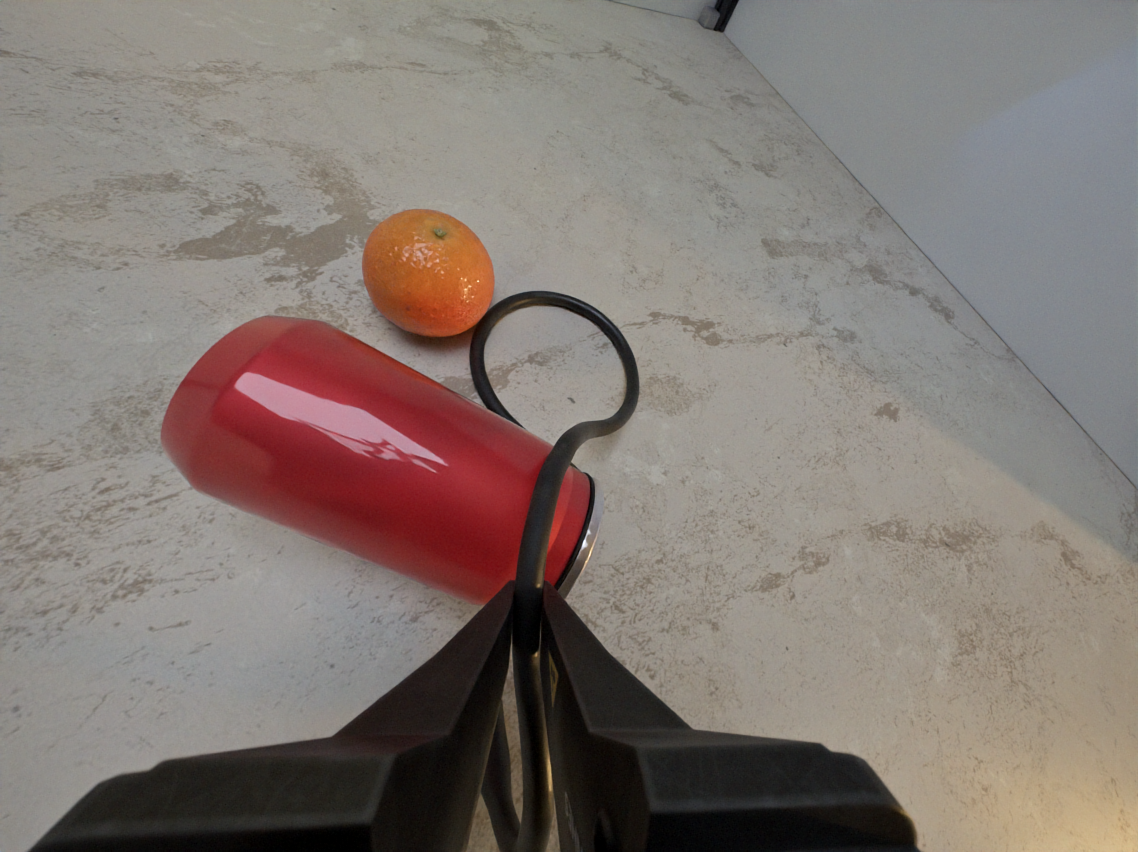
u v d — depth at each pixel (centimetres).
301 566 15.6
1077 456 36.9
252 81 25.9
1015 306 41.0
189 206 20.7
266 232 21.4
